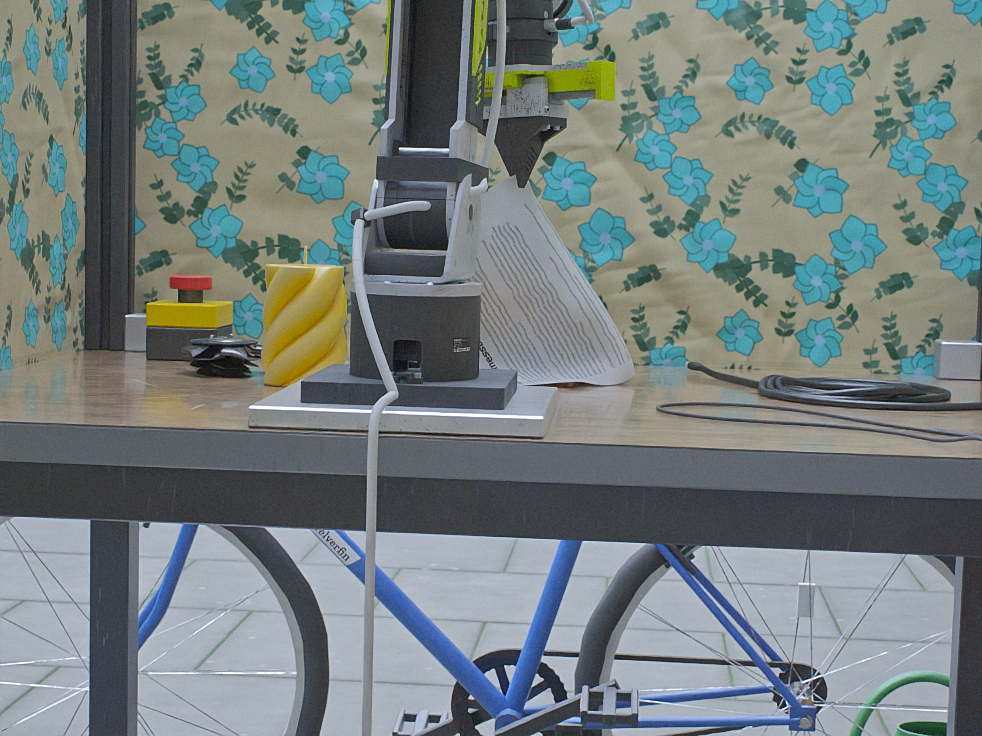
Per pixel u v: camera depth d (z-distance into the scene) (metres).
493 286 1.539
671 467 1.167
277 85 1.766
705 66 1.731
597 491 1.183
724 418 1.313
